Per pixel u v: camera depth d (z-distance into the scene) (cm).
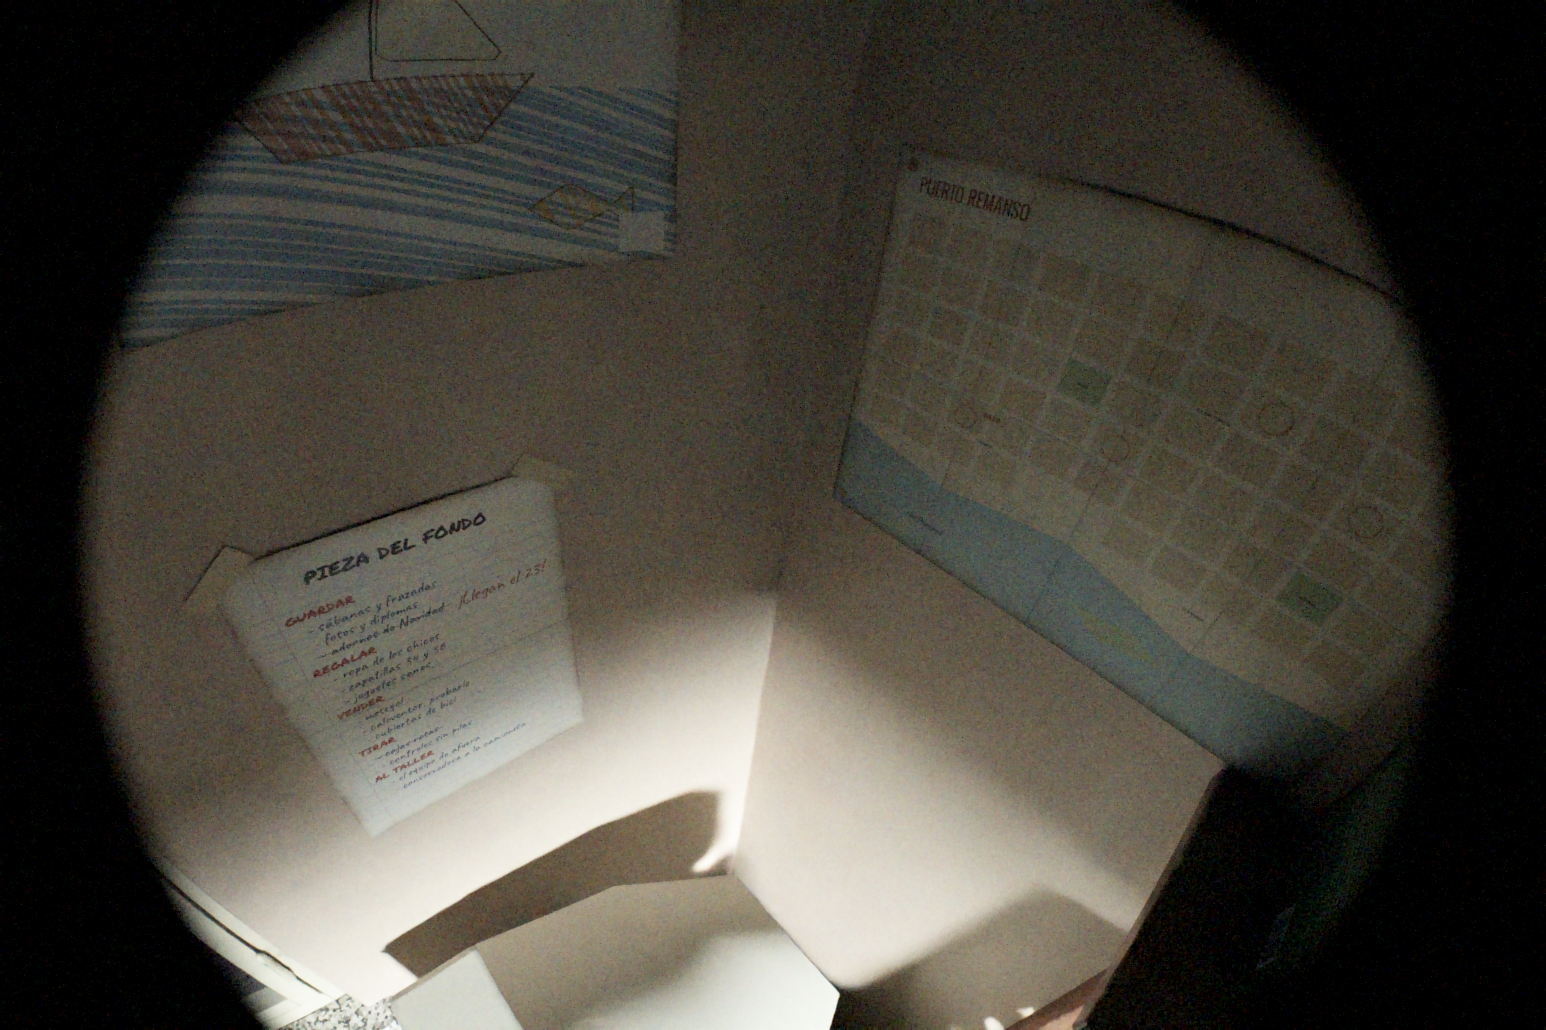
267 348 25.5
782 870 104.2
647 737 69.5
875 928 86.3
